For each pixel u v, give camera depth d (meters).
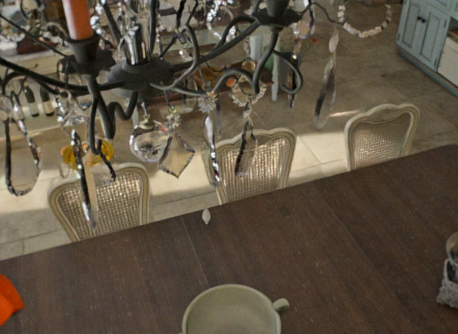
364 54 4.778
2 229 2.961
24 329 1.592
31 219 3.031
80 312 1.651
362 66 4.580
